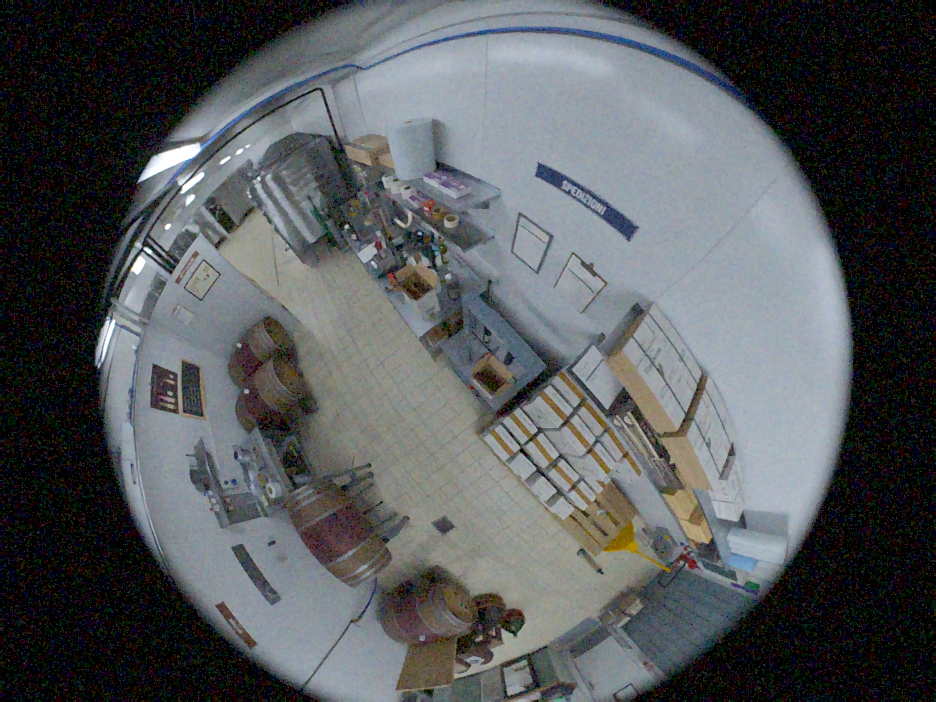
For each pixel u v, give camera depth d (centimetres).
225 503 75.3
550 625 135.6
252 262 337.0
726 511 38.4
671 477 74.1
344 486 165.8
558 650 103.4
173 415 58.8
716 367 53.0
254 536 81.7
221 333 154.4
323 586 100.2
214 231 333.7
